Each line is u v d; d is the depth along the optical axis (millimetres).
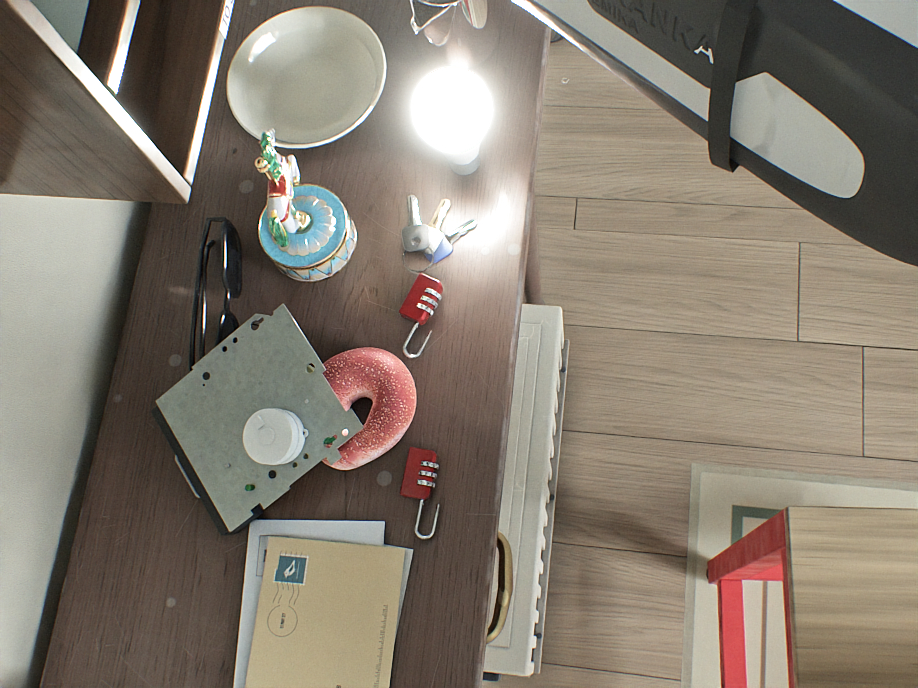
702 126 258
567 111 1700
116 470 749
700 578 1427
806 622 825
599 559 1458
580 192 1649
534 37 821
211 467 710
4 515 672
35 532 711
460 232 772
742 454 1479
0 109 471
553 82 1722
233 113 800
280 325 705
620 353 1553
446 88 681
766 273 1563
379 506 714
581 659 1418
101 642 709
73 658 708
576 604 1443
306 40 836
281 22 827
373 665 674
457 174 790
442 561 696
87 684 701
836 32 203
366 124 816
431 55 794
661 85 260
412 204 780
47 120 477
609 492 1487
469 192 784
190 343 744
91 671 703
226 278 747
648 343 1552
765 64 218
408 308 745
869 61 199
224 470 706
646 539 1459
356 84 823
